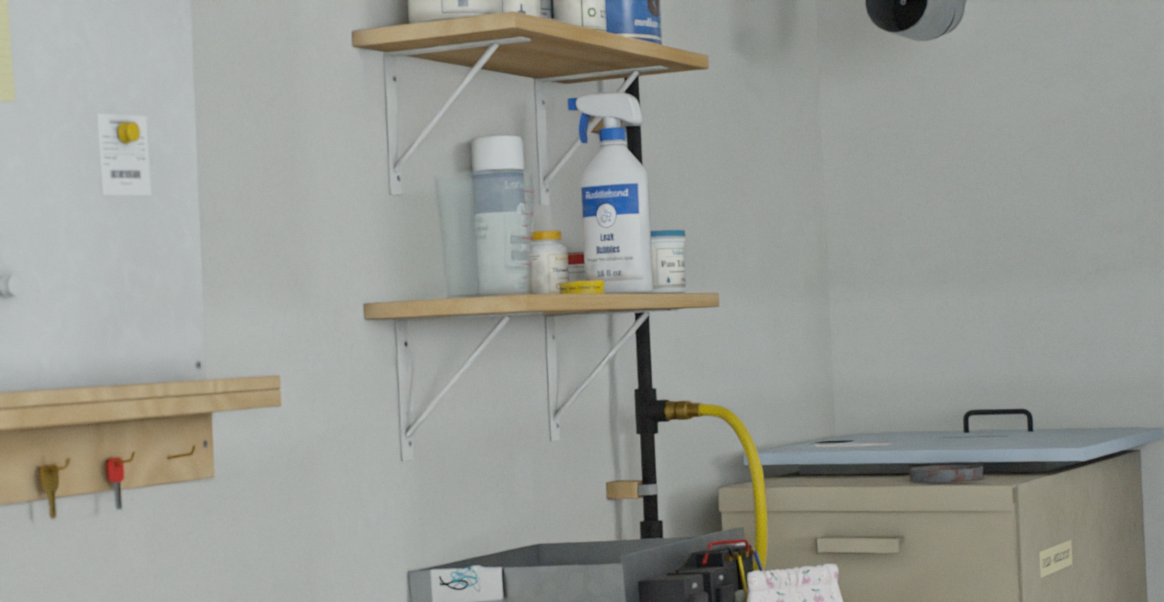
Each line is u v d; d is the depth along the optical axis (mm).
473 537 2781
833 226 3925
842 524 3120
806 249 3842
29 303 2052
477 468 2797
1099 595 3375
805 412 3804
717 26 3539
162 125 2240
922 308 3849
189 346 2263
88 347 2123
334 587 2500
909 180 3858
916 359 3855
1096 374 3708
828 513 3129
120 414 2017
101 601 2142
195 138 2288
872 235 3891
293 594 2428
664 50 2830
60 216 2096
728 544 2745
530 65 2829
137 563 2193
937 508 3050
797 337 3786
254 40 2409
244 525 2353
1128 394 3683
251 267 2385
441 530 2713
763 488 3020
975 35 3799
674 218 3360
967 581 3035
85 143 2132
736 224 3572
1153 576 3667
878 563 3095
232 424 2342
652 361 3269
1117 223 3689
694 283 3415
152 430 2196
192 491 2276
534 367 2943
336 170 2541
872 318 3892
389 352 2625
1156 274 3659
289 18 2470
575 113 3083
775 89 3747
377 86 2627
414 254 2685
